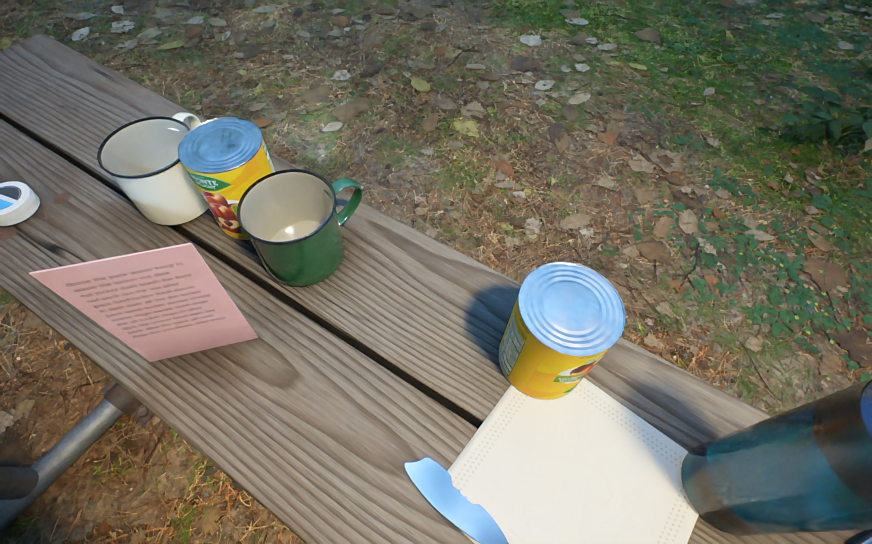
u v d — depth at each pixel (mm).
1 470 661
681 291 956
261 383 394
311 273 432
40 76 638
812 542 334
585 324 318
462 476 354
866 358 875
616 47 1478
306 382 395
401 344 416
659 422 379
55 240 479
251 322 427
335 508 341
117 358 406
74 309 433
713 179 1143
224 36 1489
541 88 1346
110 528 706
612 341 311
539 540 330
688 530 335
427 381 397
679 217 1066
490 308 438
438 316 432
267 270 443
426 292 447
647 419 380
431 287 450
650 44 1488
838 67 1415
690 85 1361
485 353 412
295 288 448
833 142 1154
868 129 1087
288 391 390
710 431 375
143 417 796
